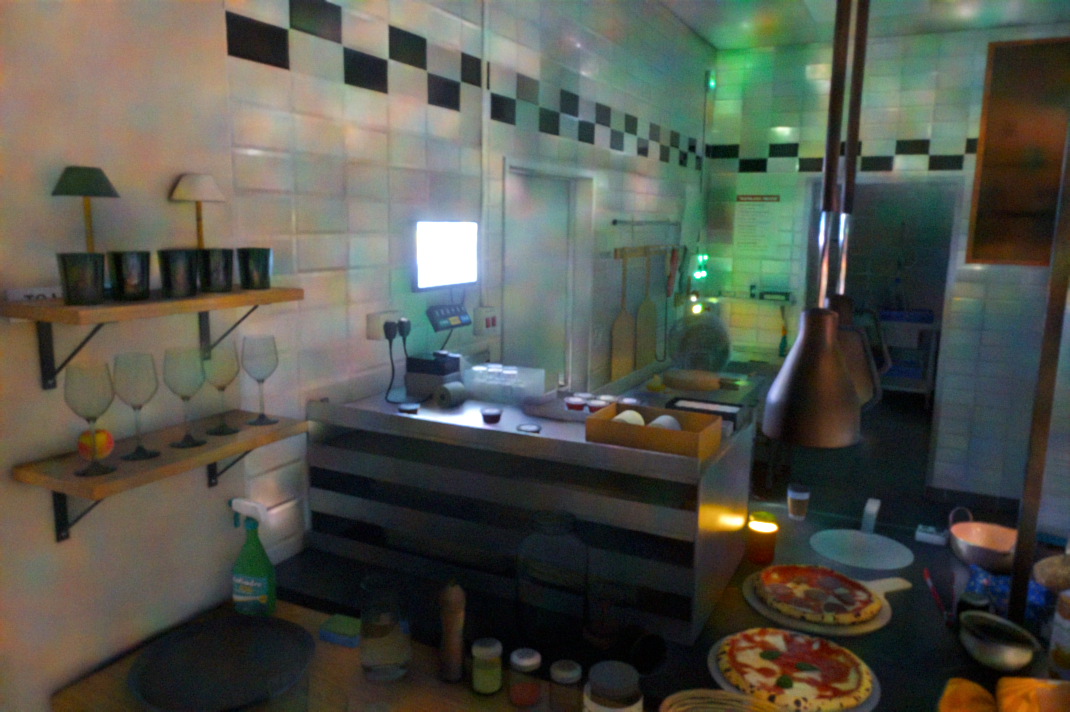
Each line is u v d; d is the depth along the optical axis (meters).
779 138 5.403
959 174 4.953
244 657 1.644
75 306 1.329
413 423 1.935
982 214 4.921
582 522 2.039
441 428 1.900
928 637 1.739
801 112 5.317
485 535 1.886
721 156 5.595
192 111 1.702
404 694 1.533
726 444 1.880
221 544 1.884
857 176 5.216
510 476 1.873
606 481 1.848
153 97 1.614
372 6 2.199
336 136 2.115
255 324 1.917
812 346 1.440
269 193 1.920
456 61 2.600
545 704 1.508
